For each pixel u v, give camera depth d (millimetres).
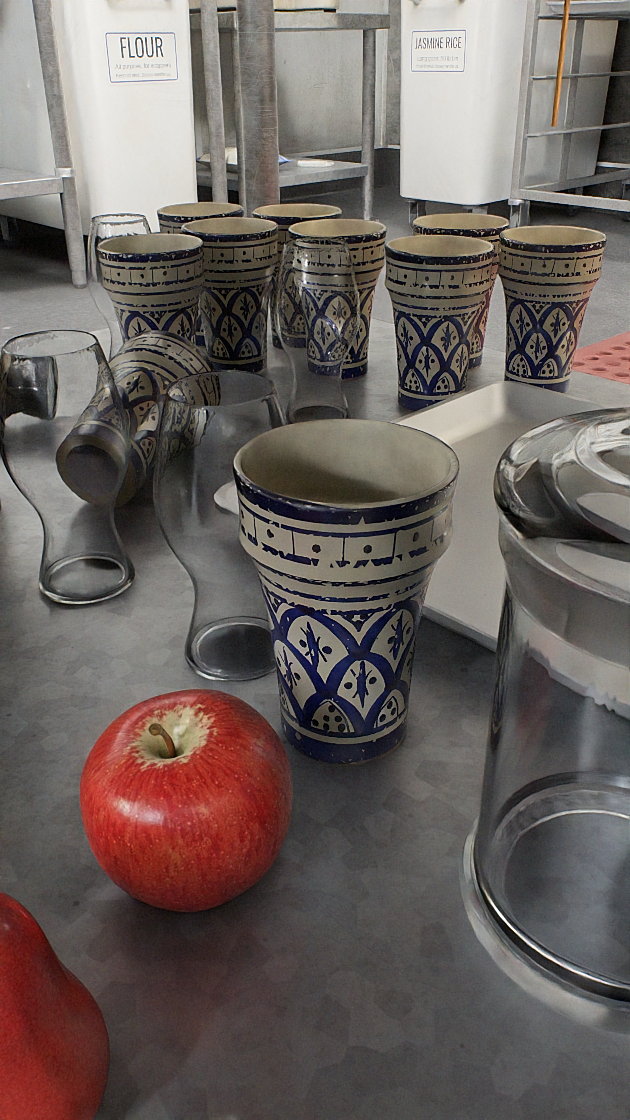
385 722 392
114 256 727
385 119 3675
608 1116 267
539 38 2567
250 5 965
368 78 2793
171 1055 285
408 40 2581
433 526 340
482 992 303
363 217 3000
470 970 310
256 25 974
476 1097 272
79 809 378
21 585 537
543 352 787
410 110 2664
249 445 370
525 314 775
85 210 2257
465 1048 286
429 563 346
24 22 2154
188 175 2326
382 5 3466
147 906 335
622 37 2874
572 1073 278
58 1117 237
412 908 332
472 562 551
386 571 335
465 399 740
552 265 739
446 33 2488
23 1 2125
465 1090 274
